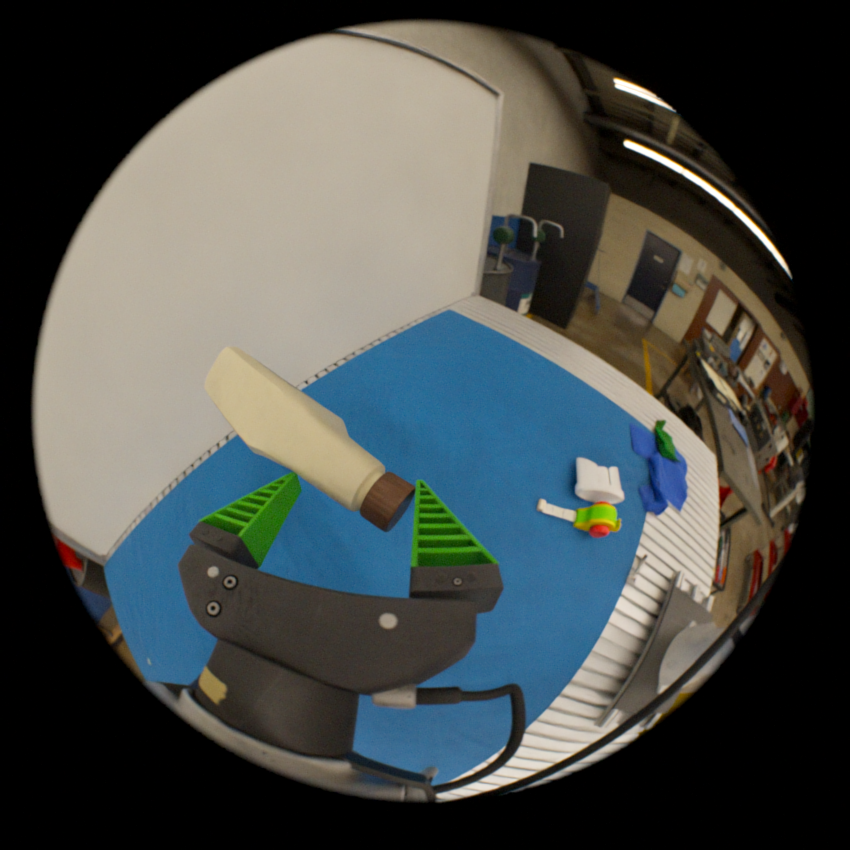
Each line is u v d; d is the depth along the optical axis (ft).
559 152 5.826
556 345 2.526
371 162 1.103
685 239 6.545
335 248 1.445
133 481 0.843
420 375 2.040
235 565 0.218
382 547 1.169
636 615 0.743
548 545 1.171
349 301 1.848
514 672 0.680
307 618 0.178
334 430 0.546
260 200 0.825
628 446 1.632
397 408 1.799
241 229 0.866
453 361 2.183
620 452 1.593
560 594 0.965
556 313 8.739
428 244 2.066
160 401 0.947
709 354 3.262
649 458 1.507
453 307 2.948
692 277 7.784
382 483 0.460
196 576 0.174
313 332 1.757
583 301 11.890
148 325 0.688
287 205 0.974
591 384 2.123
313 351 1.861
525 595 0.988
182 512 1.068
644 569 0.950
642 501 1.287
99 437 0.523
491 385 2.005
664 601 0.723
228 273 0.978
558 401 1.929
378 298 2.063
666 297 10.495
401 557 1.140
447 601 0.218
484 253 2.714
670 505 1.233
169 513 1.027
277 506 0.419
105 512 0.554
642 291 12.046
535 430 1.718
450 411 1.802
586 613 0.854
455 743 0.349
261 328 1.383
